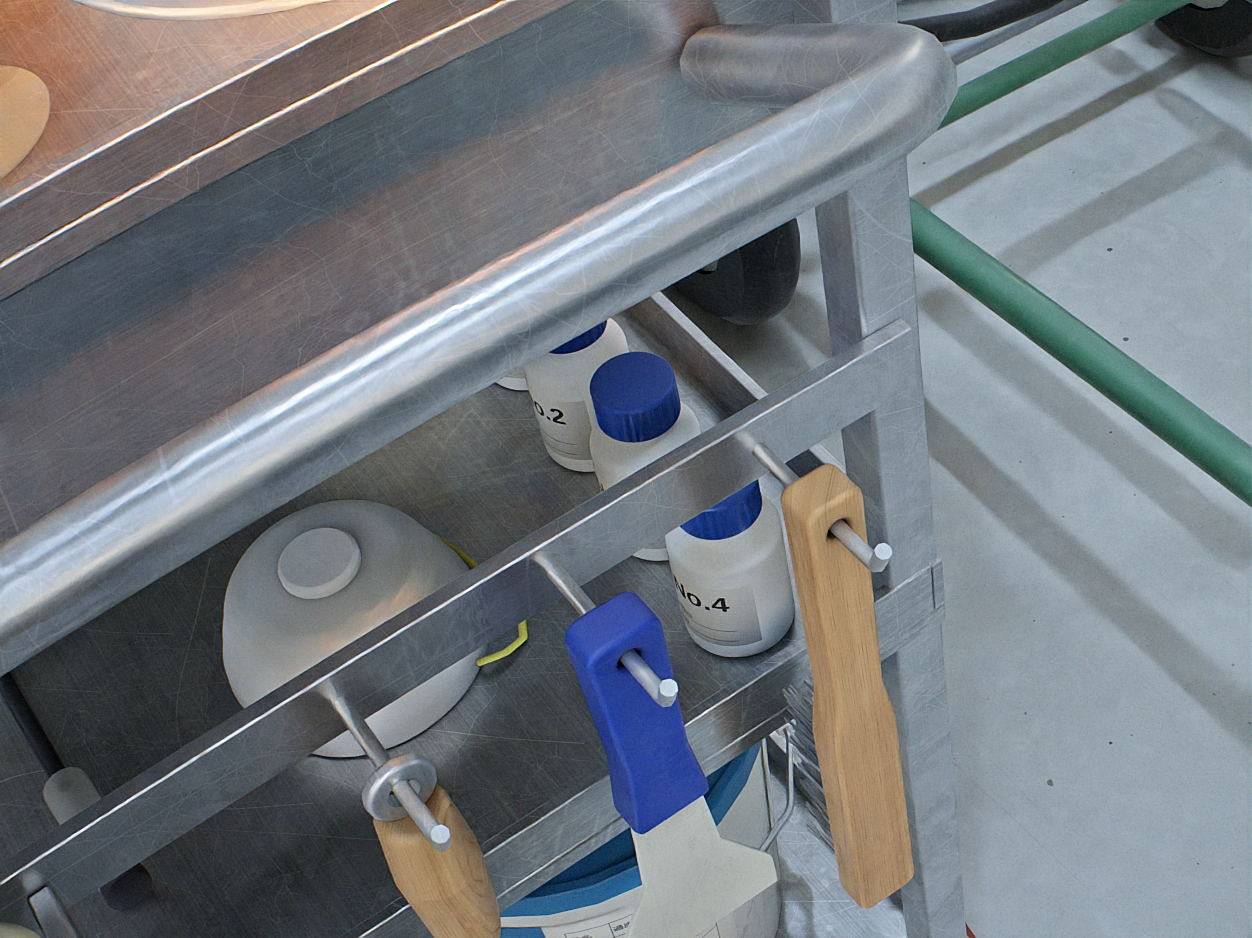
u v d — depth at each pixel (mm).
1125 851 1374
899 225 705
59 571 388
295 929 776
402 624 647
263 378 581
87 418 541
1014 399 1643
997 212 1790
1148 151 1846
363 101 514
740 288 1587
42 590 386
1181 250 1759
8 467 530
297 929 776
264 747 632
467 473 933
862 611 737
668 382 839
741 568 818
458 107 570
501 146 591
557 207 622
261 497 412
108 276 518
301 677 633
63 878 599
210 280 544
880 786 829
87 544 391
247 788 638
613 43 595
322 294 577
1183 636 1491
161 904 781
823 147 471
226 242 540
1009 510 1568
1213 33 1889
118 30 525
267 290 561
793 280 1587
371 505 850
